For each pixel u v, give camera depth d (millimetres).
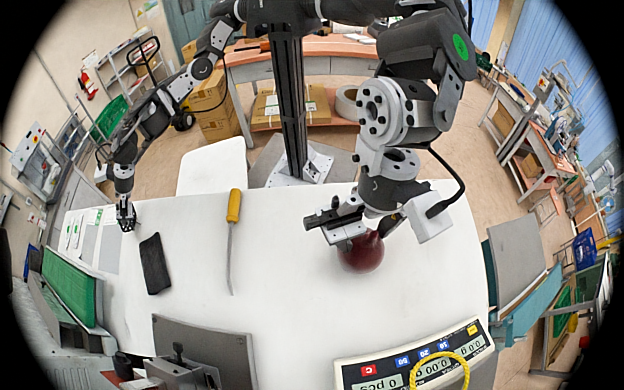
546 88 423
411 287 312
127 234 366
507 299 274
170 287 314
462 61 94
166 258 343
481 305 267
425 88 121
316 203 396
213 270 336
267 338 280
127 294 291
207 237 367
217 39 304
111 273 309
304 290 321
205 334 253
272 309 306
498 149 1527
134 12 925
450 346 204
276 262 345
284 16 273
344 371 216
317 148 957
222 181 730
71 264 206
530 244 331
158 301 296
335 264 341
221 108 1265
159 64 2106
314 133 1659
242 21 317
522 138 1054
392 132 126
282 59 408
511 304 262
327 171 880
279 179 868
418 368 189
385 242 355
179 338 242
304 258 347
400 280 320
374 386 181
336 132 1661
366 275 329
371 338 274
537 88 560
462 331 220
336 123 1489
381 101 121
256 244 361
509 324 191
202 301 307
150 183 1499
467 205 382
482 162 1530
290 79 469
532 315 168
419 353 214
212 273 334
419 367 190
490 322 261
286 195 406
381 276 326
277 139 994
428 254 338
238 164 765
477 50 3035
